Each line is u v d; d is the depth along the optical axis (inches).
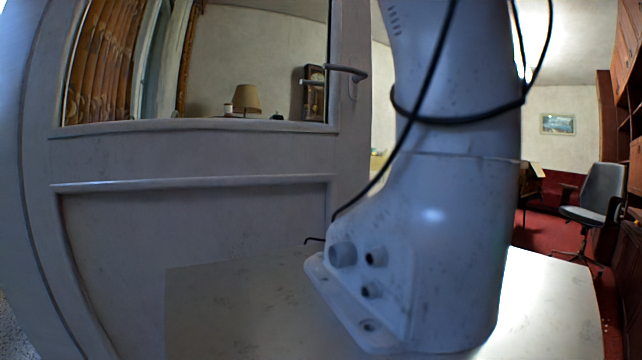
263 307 6.96
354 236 7.52
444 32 3.38
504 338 4.43
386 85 123.38
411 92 5.47
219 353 4.56
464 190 4.68
